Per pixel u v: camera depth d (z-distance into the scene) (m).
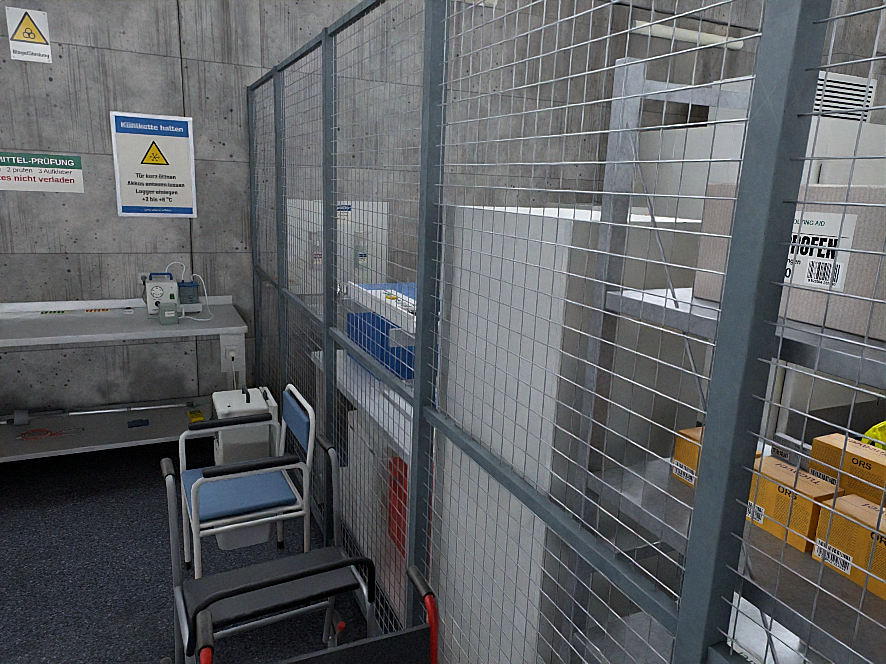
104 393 4.324
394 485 2.796
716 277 1.087
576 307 1.308
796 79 0.745
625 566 1.098
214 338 4.550
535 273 1.380
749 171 0.796
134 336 3.615
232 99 4.258
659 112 5.784
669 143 5.223
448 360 1.695
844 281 0.881
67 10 3.783
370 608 1.898
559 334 1.312
